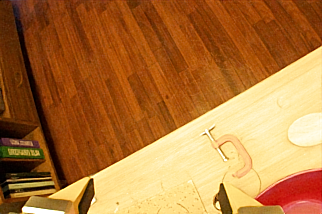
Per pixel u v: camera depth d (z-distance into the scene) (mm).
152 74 1454
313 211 457
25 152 1329
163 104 1408
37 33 1819
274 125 512
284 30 1246
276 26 1262
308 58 505
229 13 1355
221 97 1311
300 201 466
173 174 568
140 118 1441
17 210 1264
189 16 1429
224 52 1336
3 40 1541
